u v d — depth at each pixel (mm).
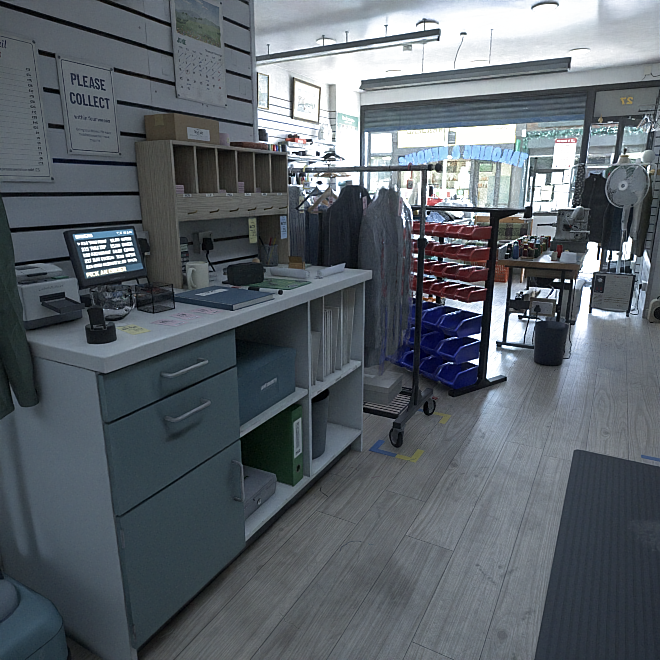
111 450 1172
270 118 6806
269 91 6717
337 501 2121
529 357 3932
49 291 1333
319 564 1765
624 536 1898
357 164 8899
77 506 1292
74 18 1567
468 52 6132
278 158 2353
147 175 1813
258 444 2051
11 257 1148
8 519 1492
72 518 1317
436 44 5791
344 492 2184
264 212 2241
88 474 1234
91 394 1154
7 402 1209
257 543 1871
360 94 8684
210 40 2063
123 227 1674
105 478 1203
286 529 1947
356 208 2541
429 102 8162
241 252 2409
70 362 1166
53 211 1584
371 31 5310
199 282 1814
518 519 2004
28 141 1488
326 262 2453
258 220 2491
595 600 1603
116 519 1225
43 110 1514
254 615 1554
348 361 2369
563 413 2950
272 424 1992
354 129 8643
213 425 1477
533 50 6048
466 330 3155
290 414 1938
